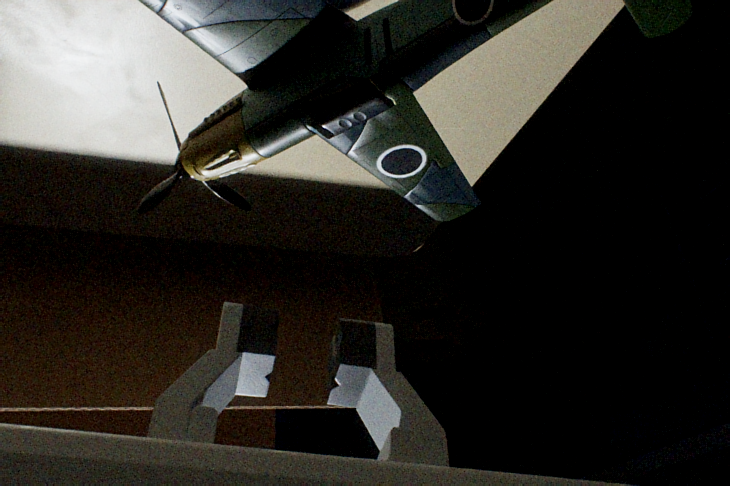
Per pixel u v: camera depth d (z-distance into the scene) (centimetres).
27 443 13.4
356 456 344.2
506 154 175.9
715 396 242.9
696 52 150.4
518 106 43.5
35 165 43.5
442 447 16.5
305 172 47.2
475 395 359.0
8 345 48.4
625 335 234.7
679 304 206.7
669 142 179.0
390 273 151.5
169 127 41.7
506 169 181.8
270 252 60.4
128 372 50.0
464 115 43.7
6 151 42.1
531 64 40.3
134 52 36.3
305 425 358.6
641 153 182.0
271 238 54.3
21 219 48.5
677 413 257.9
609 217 210.1
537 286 246.0
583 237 219.5
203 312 54.8
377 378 17.6
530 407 391.2
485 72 40.5
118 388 49.1
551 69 40.8
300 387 53.6
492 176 184.0
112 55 36.4
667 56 150.6
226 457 14.2
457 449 367.9
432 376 324.5
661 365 231.5
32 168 43.7
